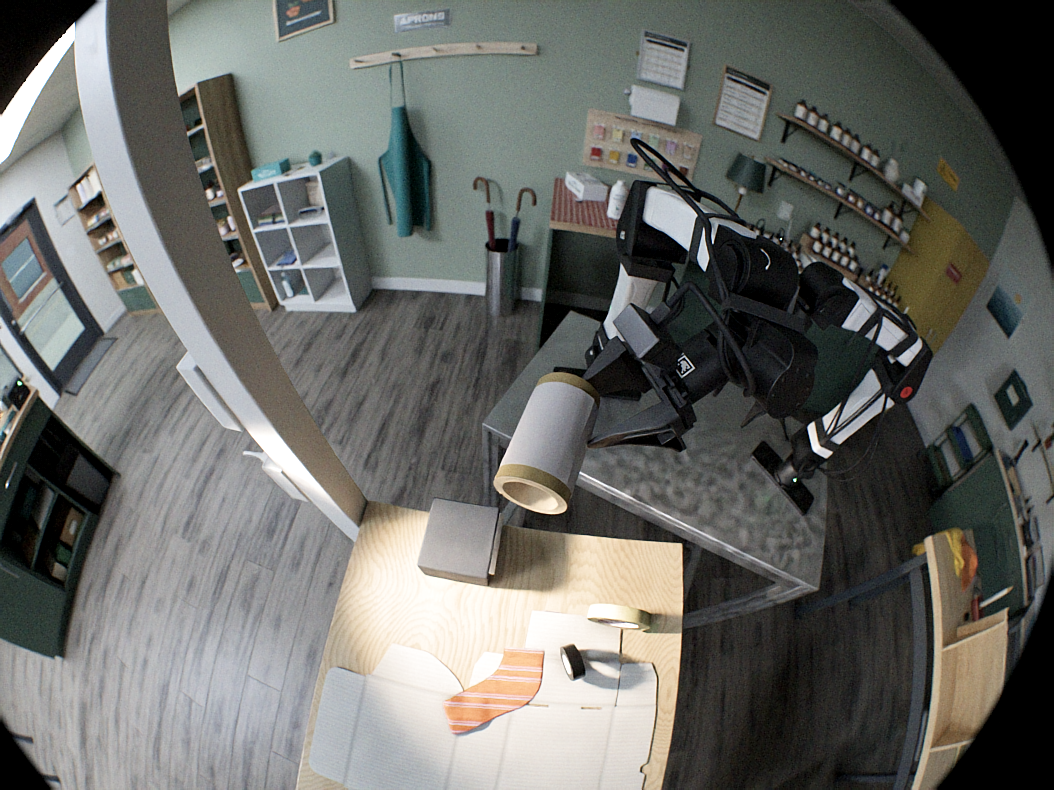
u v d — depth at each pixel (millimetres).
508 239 2032
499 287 2117
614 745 388
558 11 896
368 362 2063
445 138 1587
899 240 1012
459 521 557
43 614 622
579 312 2363
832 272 308
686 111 1199
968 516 833
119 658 859
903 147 633
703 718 949
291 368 2044
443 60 1195
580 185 1444
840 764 542
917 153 578
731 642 1136
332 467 513
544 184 1751
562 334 892
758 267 230
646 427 289
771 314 236
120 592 1088
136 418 1797
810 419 1856
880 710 641
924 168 612
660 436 337
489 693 452
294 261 2070
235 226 1790
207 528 1403
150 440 1693
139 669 870
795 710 858
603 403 763
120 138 89
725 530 585
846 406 440
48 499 909
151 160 124
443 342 2161
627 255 478
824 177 1145
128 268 2217
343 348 2140
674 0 679
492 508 571
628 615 441
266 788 699
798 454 547
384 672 466
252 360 310
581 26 949
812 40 496
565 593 556
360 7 881
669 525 630
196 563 1287
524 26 997
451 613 535
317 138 1580
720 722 921
